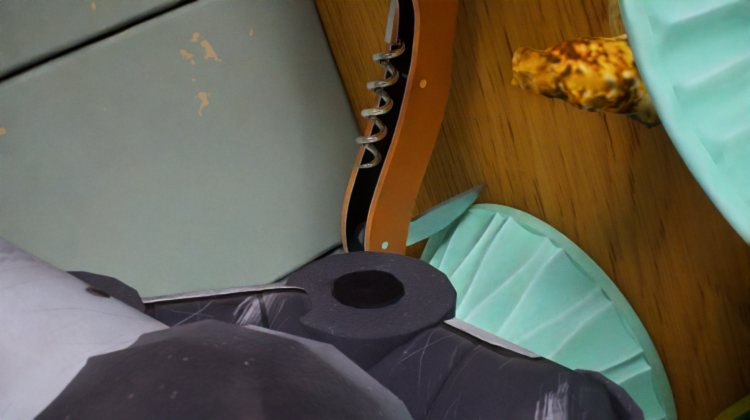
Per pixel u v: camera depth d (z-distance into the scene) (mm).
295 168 409
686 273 315
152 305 152
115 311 93
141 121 376
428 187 404
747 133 175
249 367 78
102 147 369
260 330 91
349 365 88
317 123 413
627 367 338
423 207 413
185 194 386
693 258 310
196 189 388
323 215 417
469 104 362
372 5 382
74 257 366
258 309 150
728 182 176
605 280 341
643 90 242
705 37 175
